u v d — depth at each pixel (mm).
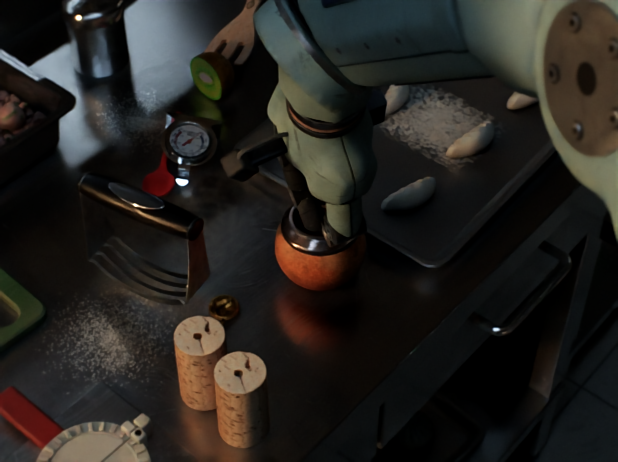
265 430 1008
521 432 1795
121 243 1159
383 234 1191
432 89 1357
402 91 1315
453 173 1255
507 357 1899
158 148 1285
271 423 1028
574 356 2153
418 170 1259
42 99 1271
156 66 1388
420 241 1184
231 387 956
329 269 1085
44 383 1057
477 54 510
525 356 2153
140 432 986
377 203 1222
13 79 1293
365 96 790
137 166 1264
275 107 895
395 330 1103
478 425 1781
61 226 1199
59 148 1284
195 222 1037
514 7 470
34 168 1261
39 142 1242
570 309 1685
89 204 1105
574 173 444
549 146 1282
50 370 1068
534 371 1826
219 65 1308
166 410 1037
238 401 960
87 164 1266
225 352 1004
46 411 1036
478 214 1210
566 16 421
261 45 1418
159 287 1140
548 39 434
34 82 1267
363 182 865
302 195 993
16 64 1286
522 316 1239
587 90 417
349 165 852
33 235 1190
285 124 863
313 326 1106
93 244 1133
